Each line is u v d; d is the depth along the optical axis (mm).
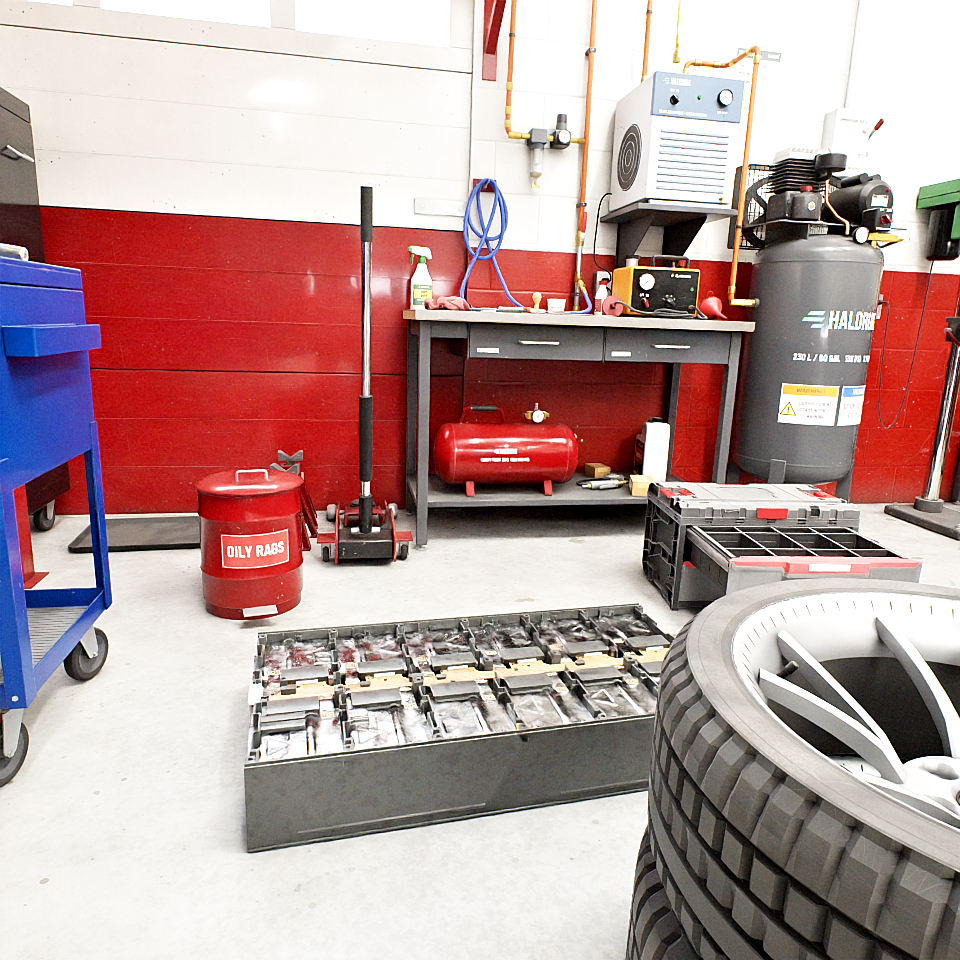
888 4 3118
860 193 2813
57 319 1401
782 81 3105
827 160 2693
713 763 602
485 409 2802
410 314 2655
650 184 2673
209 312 2900
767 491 2361
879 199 2813
